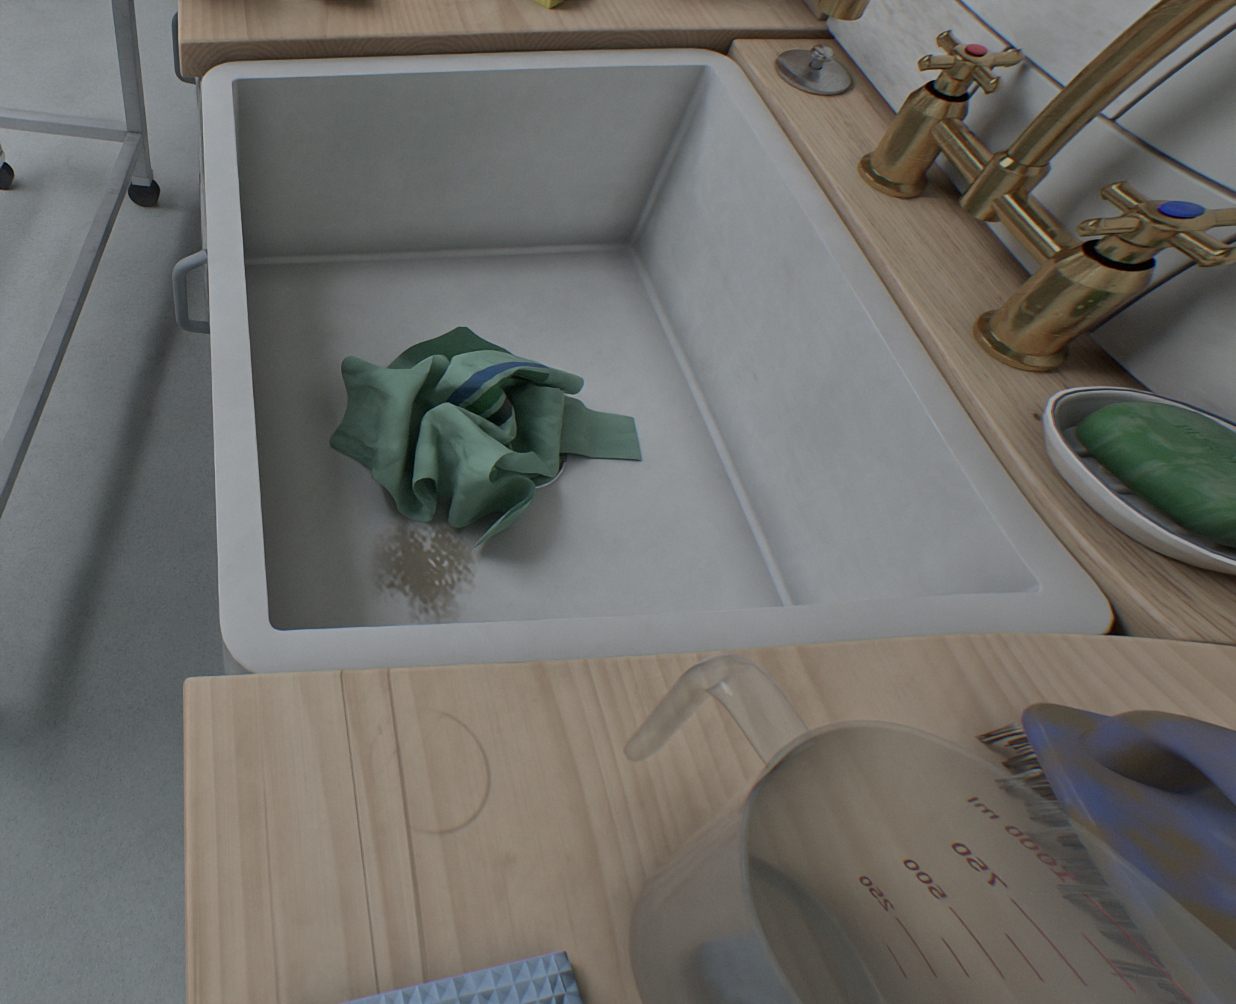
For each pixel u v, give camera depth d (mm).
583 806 445
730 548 811
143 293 1930
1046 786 442
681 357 946
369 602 778
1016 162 628
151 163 2200
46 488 1628
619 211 1012
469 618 769
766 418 807
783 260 777
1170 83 603
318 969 402
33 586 1511
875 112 816
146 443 1688
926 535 622
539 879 424
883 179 743
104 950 1190
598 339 963
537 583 790
